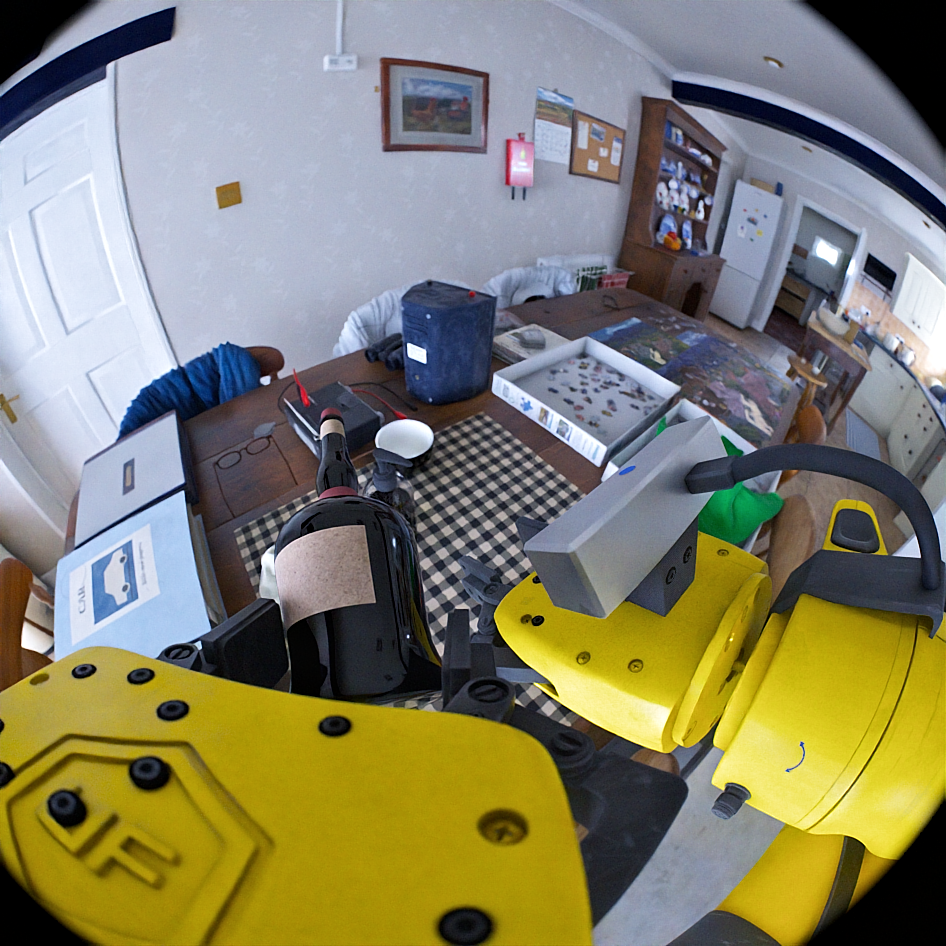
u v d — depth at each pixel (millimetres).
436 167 1185
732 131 1847
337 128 873
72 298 764
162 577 406
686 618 108
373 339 1037
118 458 591
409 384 787
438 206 1324
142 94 378
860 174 806
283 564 126
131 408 690
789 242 2542
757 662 76
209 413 782
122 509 500
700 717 91
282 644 119
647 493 98
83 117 320
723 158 2119
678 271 1996
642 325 1170
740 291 3110
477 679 77
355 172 1038
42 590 449
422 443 669
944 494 839
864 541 75
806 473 1714
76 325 839
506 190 1432
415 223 1327
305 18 453
